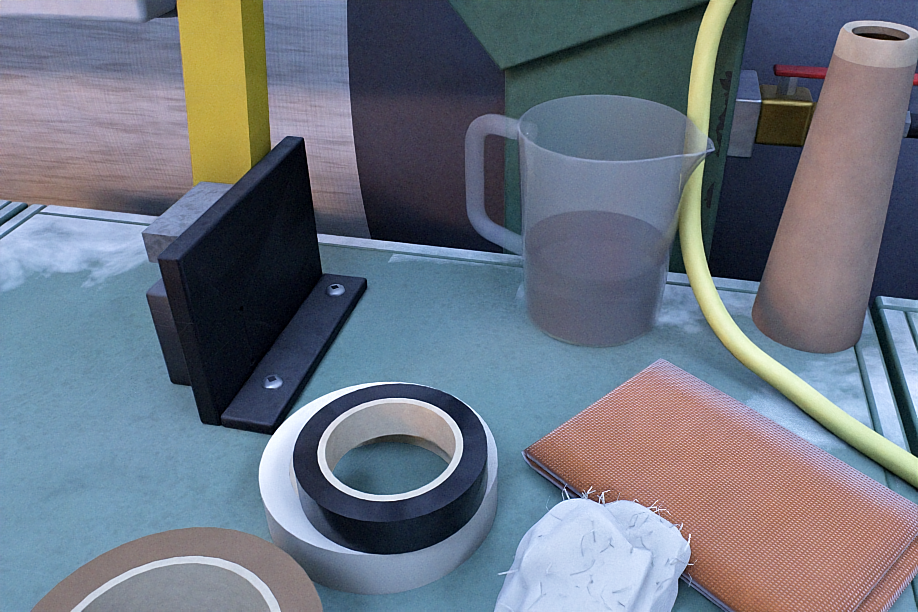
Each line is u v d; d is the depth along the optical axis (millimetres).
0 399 429
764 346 454
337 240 564
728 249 812
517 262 535
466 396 424
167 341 419
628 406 393
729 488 346
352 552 312
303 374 430
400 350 458
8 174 1099
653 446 369
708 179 503
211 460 389
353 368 446
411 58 848
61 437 404
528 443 394
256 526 355
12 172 1094
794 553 318
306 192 476
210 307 384
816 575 310
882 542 322
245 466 385
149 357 458
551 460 364
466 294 505
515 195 542
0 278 532
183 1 406
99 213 606
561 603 270
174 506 365
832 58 390
